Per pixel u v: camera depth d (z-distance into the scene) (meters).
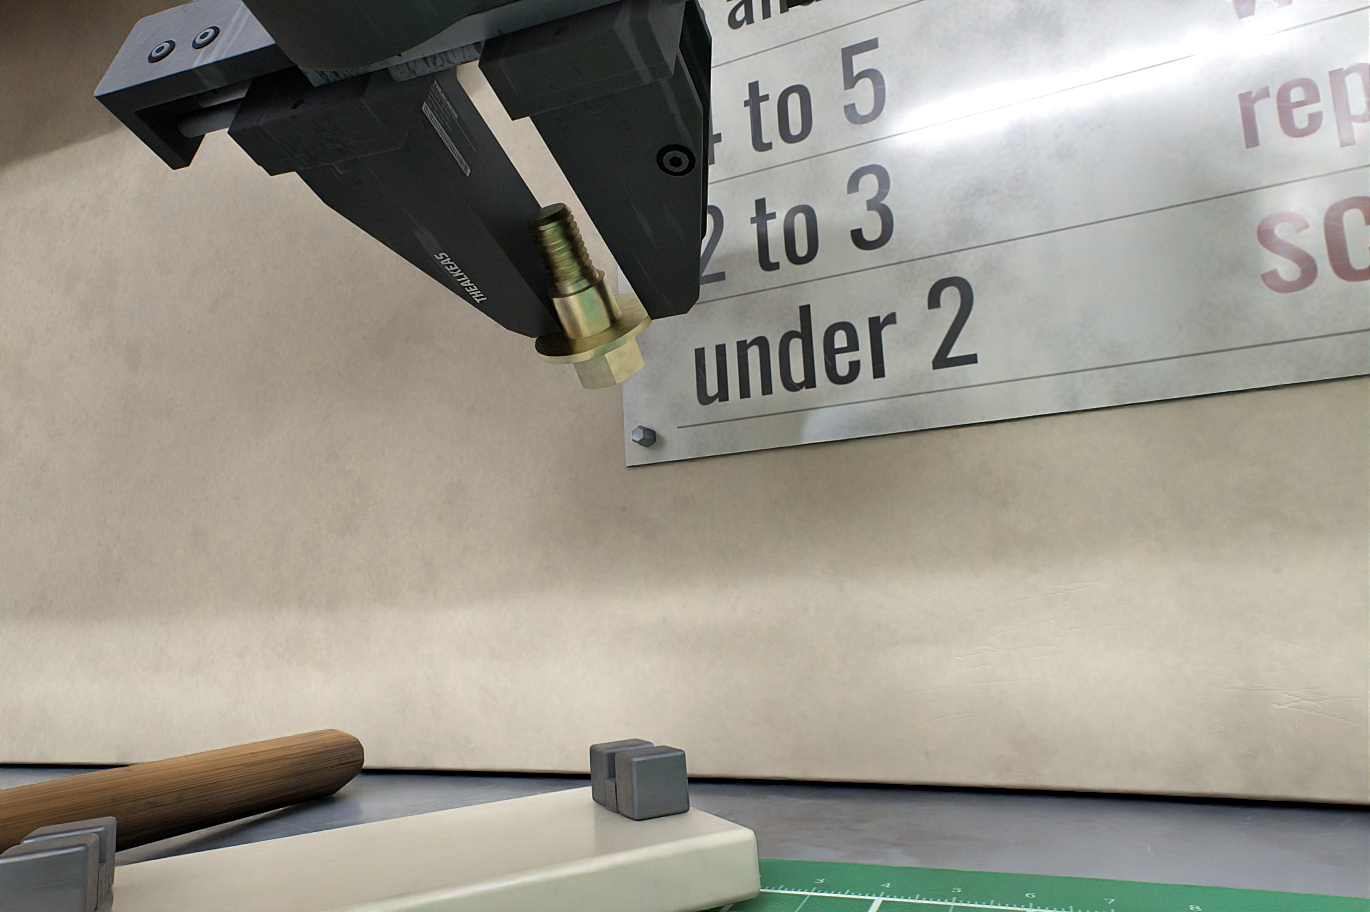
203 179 0.432
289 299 0.399
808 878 0.181
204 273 0.423
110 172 0.461
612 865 0.153
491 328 0.351
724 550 0.299
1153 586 0.247
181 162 0.208
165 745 0.395
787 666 0.286
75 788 0.226
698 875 0.159
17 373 0.472
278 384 0.395
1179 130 0.257
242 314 0.410
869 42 0.299
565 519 0.326
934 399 0.276
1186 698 0.241
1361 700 0.226
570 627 0.320
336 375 0.382
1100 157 0.265
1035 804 0.246
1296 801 0.230
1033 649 0.257
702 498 0.305
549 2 0.166
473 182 0.214
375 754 0.348
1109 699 0.248
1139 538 0.250
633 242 0.216
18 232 0.487
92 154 0.469
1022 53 0.278
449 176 0.205
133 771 0.243
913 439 0.278
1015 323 0.269
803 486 0.291
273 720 0.372
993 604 0.263
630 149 0.193
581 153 0.195
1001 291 0.271
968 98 0.283
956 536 0.269
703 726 0.295
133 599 0.415
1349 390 0.235
